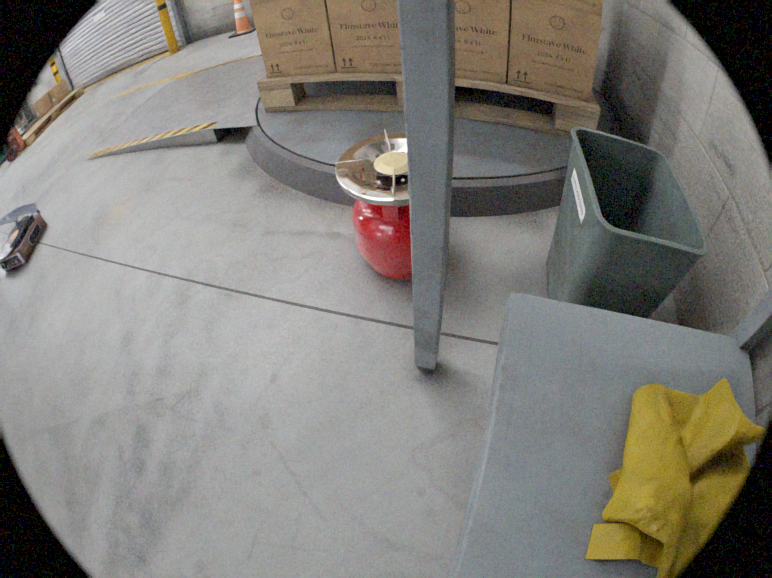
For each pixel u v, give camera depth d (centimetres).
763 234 36.9
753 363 37.3
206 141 134.6
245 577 50.0
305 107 123.5
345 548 54.1
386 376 73.2
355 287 86.1
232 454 65.2
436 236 41.7
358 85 134.5
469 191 93.9
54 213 131.1
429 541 53.9
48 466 59.4
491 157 99.2
